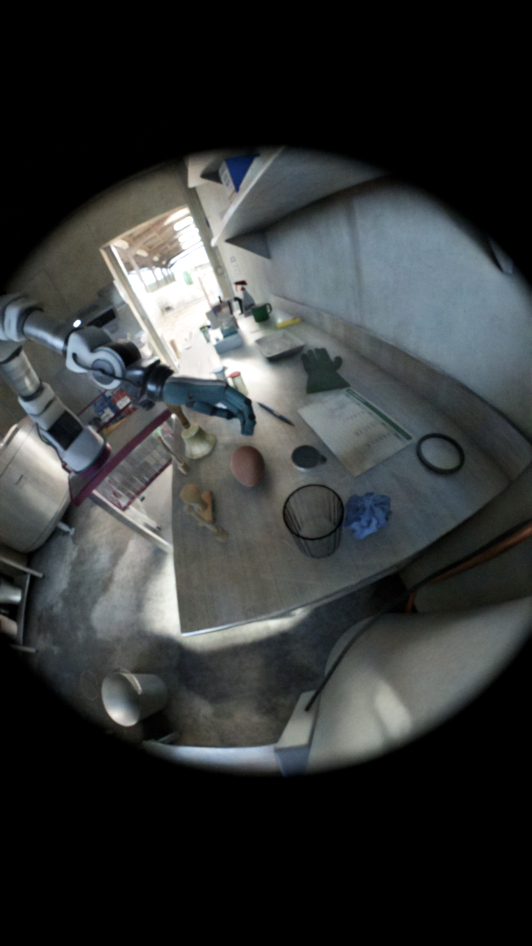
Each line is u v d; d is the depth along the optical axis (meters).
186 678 0.820
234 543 0.329
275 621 0.946
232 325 0.931
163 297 9.486
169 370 0.309
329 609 0.919
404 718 0.075
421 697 0.085
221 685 0.778
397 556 0.252
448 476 0.292
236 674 0.807
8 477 1.069
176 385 0.305
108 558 1.426
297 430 0.445
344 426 0.412
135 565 1.336
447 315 0.263
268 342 0.778
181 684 0.799
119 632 1.036
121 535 1.537
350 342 0.595
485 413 0.264
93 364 0.258
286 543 0.308
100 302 0.472
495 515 0.303
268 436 0.457
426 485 0.297
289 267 0.717
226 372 0.709
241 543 0.326
